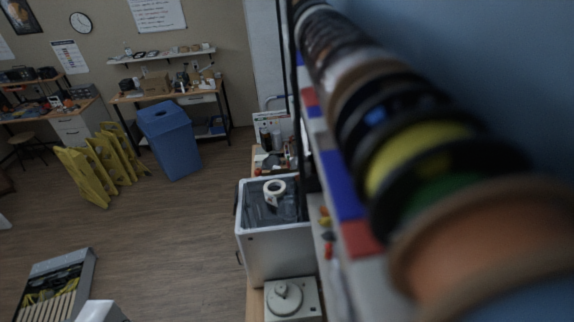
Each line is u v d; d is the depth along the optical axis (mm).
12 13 3516
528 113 423
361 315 365
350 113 505
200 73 4125
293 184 1615
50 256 2860
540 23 388
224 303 2317
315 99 847
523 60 421
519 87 434
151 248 2829
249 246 1349
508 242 227
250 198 1682
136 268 2658
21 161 4108
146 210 3272
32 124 4378
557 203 394
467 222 252
